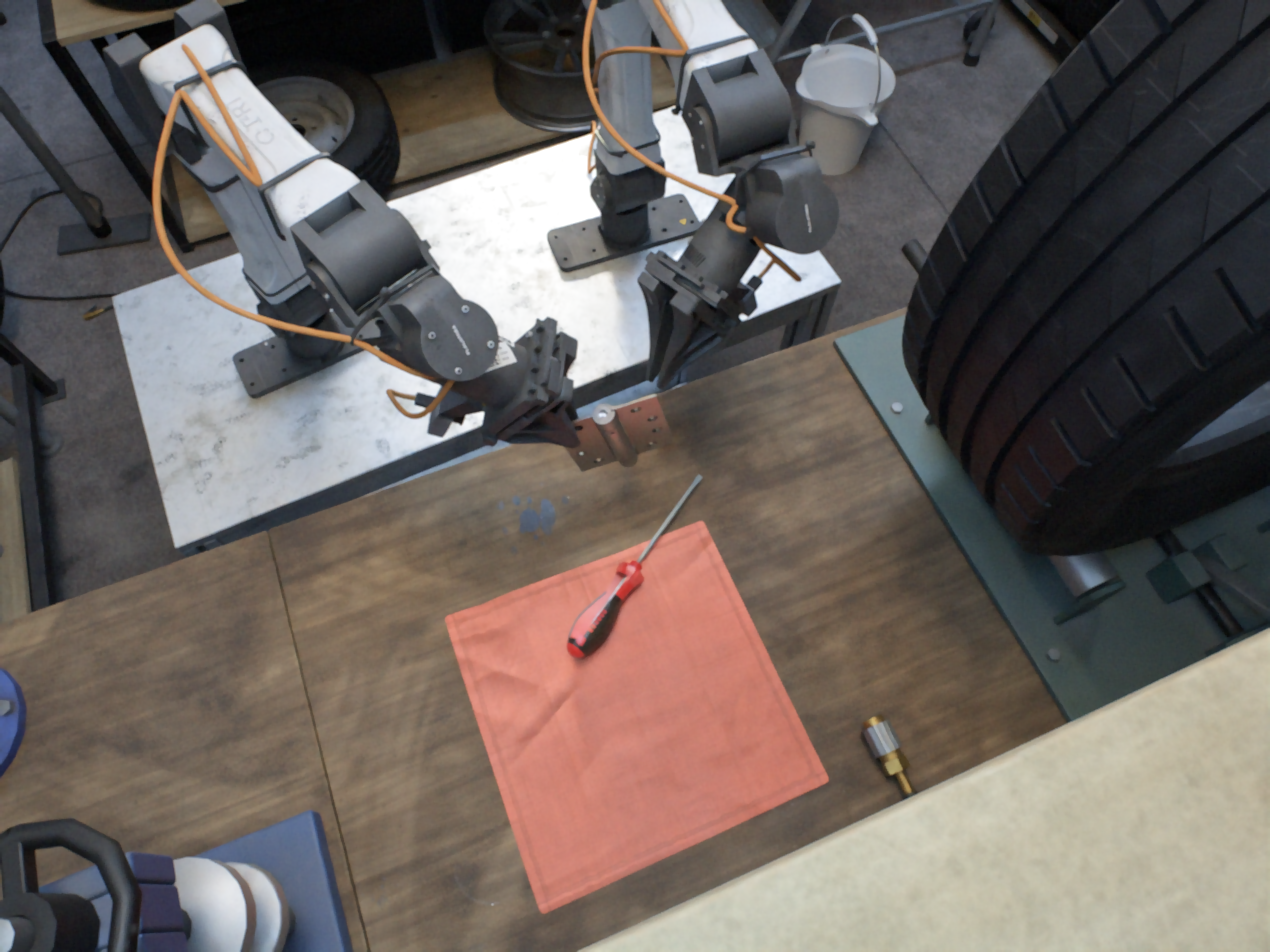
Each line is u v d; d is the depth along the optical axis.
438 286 0.581
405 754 0.799
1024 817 0.160
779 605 0.866
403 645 0.846
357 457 0.991
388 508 0.913
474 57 2.503
